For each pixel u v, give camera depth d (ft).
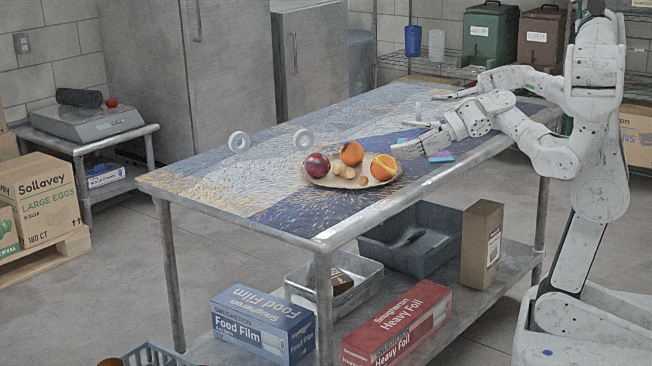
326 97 15.993
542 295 7.550
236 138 7.887
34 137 13.043
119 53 14.111
